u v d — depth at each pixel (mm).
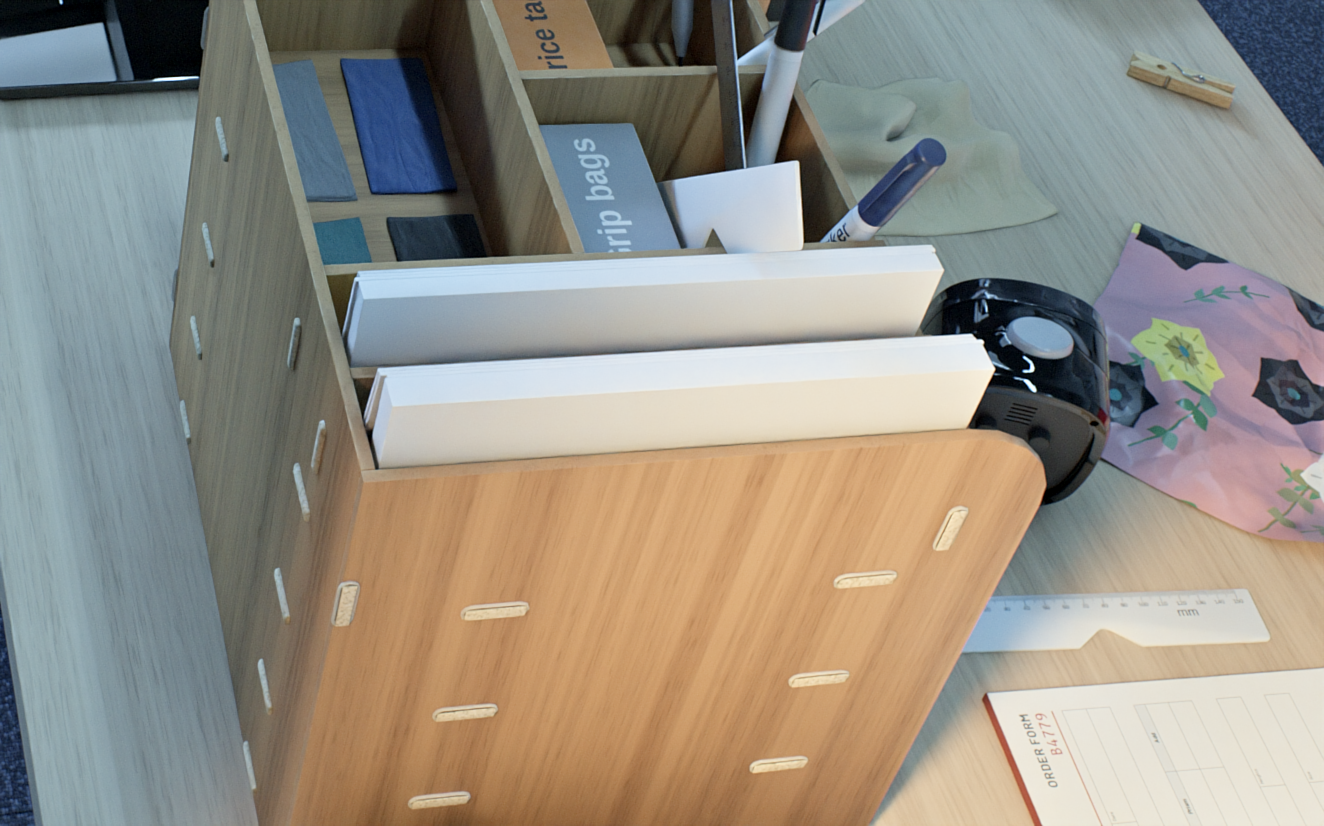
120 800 938
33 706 965
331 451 781
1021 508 825
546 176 859
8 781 1762
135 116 1240
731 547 805
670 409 757
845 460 782
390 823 889
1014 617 1074
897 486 800
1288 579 1118
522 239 888
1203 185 1330
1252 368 1210
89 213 1182
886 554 828
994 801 1000
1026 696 1037
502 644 818
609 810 917
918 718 916
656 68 918
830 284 804
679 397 754
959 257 1254
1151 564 1112
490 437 748
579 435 757
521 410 742
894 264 809
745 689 873
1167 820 999
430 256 919
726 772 915
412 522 757
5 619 1012
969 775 1008
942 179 1291
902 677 891
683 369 757
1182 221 1304
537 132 876
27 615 997
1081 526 1124
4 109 1229
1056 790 1002
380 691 823
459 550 773
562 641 825
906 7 1414
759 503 790
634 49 1037
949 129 1324
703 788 920
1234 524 1136
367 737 843
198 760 957
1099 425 1066
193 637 1002
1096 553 1112
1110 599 1090
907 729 920
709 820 939
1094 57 1405
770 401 765
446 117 984
